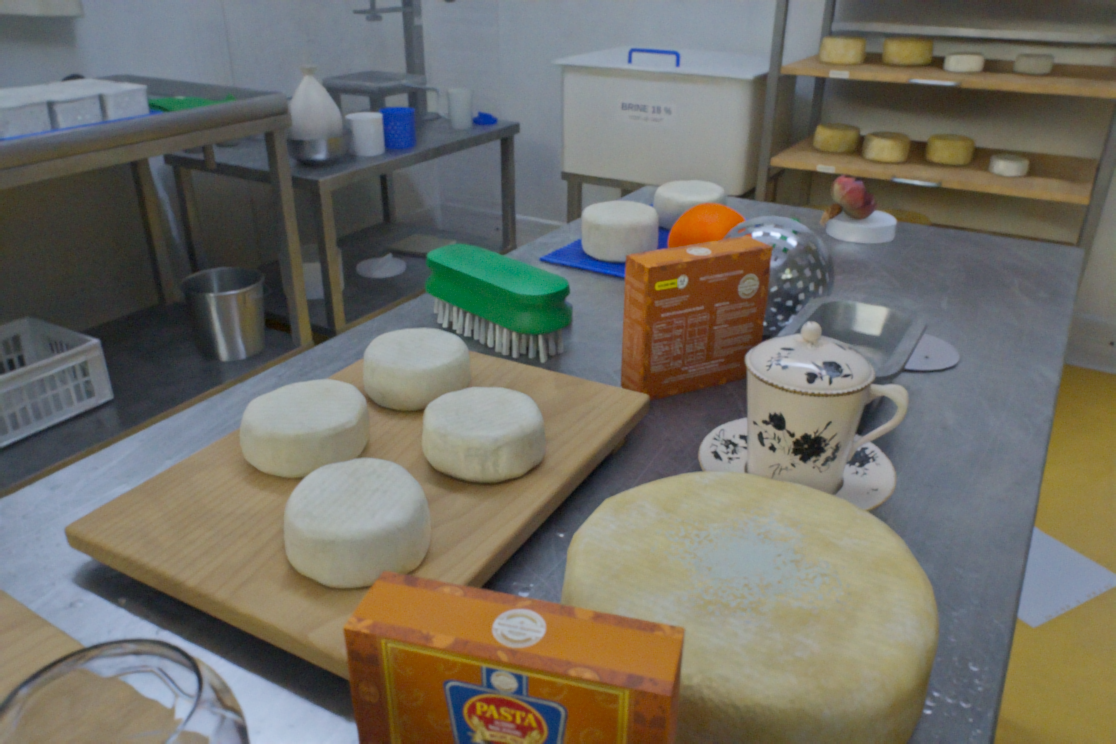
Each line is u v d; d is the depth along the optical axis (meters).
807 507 0.521
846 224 1.214
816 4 2.932
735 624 0.432
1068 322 0.962
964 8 2.719
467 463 0.605
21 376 2.019
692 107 2.628
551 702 0.333
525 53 3.561
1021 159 2.408
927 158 2.569
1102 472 2.322
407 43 3.154
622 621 0.350
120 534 0.561
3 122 1.772
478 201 3.965
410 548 0.520
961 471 0.688
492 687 0.338
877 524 0.504
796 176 3.182
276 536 0.560
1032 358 0.877
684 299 0.762
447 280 0.915
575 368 0.852
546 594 0.556
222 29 2.884
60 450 2.016
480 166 3.886
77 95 1.967
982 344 0.907
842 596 0.450
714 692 0.395
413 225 3.628
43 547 0.597
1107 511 2.163
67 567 0.578
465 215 4.010
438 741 0.360
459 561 0.538
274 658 0.506
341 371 0.776
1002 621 0.536
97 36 2.535
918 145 2.778
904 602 0.445
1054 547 2.032
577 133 2.860
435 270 0.916
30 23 2.371
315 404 0.637
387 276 3.067
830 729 0.395
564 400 0.728
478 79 3.722
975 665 0.503
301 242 3.399
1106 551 2.020
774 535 0.498
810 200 3.189
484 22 3.605
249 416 0.621
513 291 0.837
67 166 1.819
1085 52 2.603
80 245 2.636
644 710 0.322
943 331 0.937
